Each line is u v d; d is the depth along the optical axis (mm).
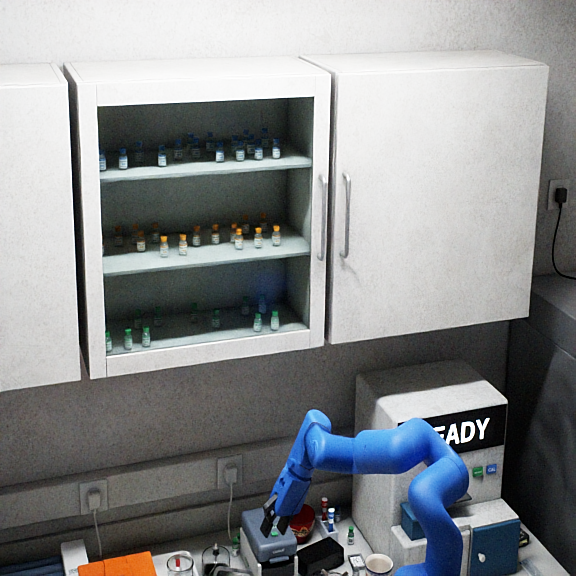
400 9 2833
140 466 2868
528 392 3150
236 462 2946
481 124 2646
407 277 2683
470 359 3238
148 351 2464
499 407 2834
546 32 3030
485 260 2762
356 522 3060
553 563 2920
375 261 2634
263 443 3008
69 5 2500
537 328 3073
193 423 2927
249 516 2848
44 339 2356
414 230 2654
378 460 2184
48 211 2283
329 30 2771
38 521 2771
